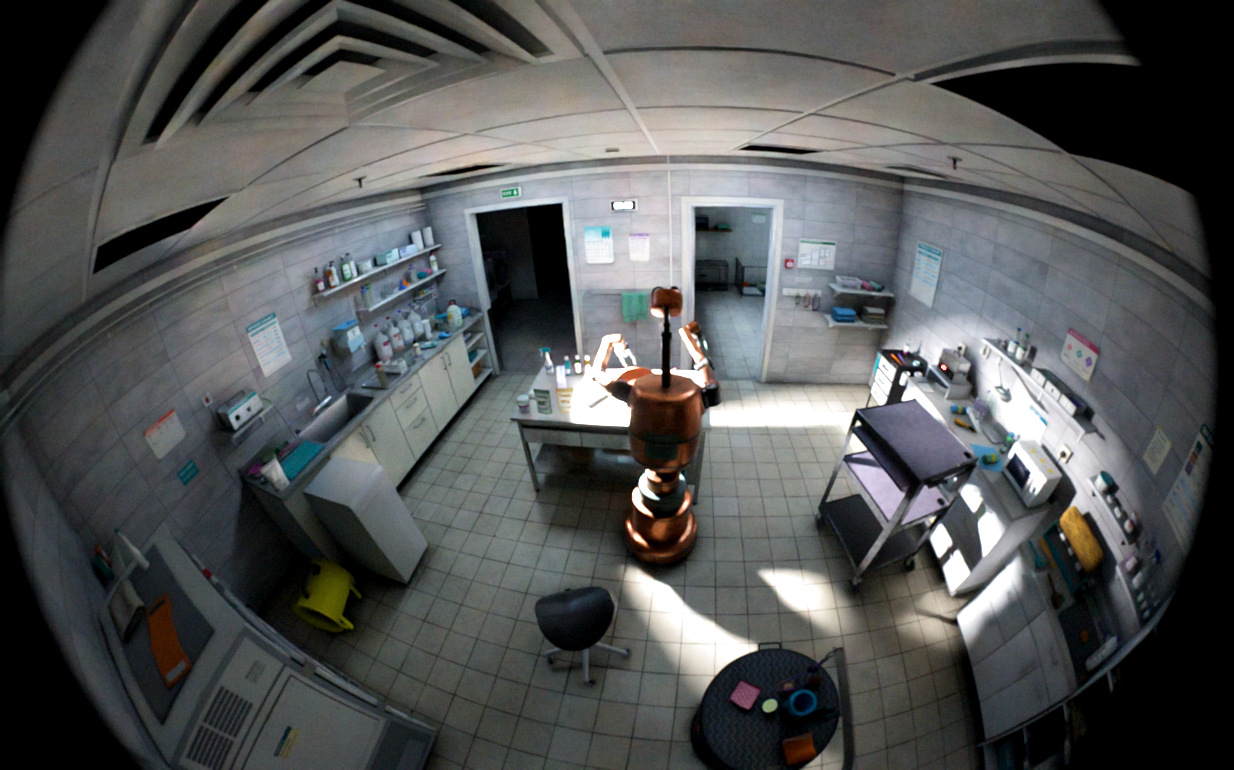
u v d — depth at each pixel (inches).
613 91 31.48
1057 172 17.76
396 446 114.34
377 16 8.30
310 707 23.62
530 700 57.83
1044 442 45.97
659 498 82.44
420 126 33.80
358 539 75.28
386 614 74.20
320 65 11.56
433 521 105.22
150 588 16.68
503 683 61.21
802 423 135.73
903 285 121.15
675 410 69.33
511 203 146.19
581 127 53.64
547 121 45.27
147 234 19.90
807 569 80.58
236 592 57.86
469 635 71.85
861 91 22.97
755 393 158.00
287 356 89.53
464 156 70.46
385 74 15.04
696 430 72.85
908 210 109.94
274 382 84.64
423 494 115.87
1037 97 7.16
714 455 125.86
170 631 13.68
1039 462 42.19
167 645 11.86
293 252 88.28
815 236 130.03
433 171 88.87
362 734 29.57
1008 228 57.10
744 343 203.50
